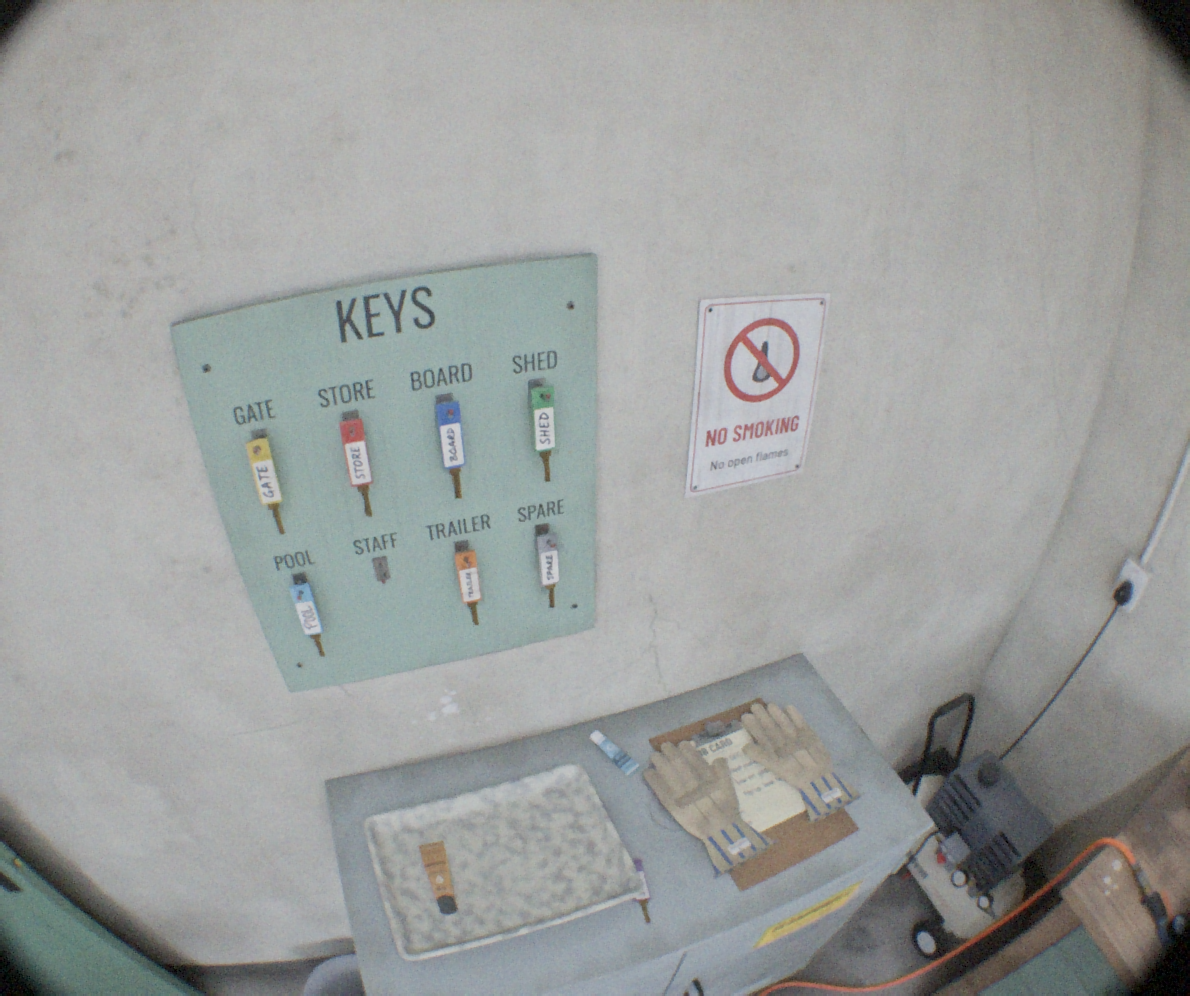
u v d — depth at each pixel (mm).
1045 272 963
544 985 722
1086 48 722
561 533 847
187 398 591
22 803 801
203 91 465
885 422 999
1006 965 958
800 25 614
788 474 974
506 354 696
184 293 565
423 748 1032
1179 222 883
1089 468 1322
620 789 1009
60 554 640
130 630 731
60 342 528
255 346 594
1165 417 1063
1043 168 837
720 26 594
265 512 690
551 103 596
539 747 1080
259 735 901
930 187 792
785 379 879
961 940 1436
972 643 1596
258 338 591
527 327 688
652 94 621
